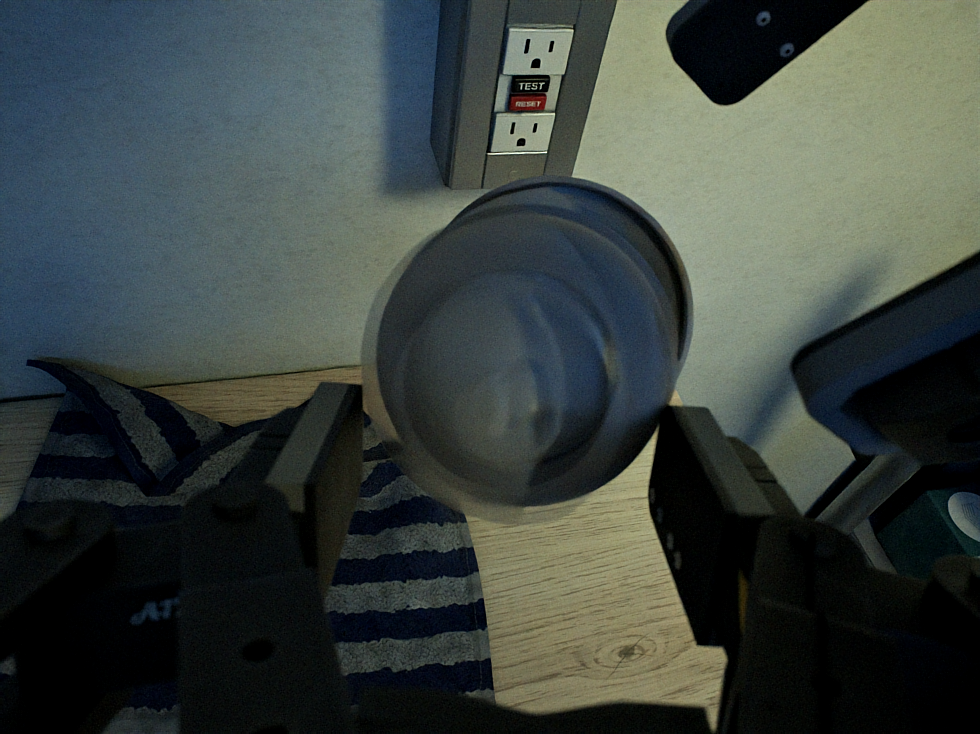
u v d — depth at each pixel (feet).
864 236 1.960
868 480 2.163
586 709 0.215
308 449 0.340
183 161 1.323
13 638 0.230
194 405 1.674
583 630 1.458
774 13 0.461
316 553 0.324
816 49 1.465
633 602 1.510
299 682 0.188
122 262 1.458
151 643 0.276
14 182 1.279
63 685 0.271
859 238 1.962
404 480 1.522
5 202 1.303
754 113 1.551
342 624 1.388
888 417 0.280
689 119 1.522
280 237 1.503
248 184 1.390
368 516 1.538
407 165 1.442
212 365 1.742
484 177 1.315
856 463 3.147
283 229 1.489
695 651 1.461
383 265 1.628
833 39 1.457
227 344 1.701
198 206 1.401
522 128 1.247
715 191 1.699
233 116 1.280
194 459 1.495
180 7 1.127
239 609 0.211
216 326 1.649
